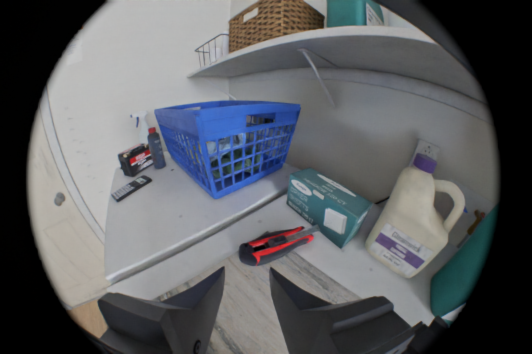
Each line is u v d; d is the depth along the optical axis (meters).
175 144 0.507
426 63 0.152
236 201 0.429
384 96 0.369
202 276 0.232
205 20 0.611
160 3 0.397
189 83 0.760
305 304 0.057
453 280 0.110
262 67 0.571
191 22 0.570
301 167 0.737
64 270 0.431
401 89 0.308
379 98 0.383
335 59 0.337
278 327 0.165
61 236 0.426
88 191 0.545
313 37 0.219
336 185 0.334
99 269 0.657
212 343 0.137
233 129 0.350
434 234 0.152
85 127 0.446
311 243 0.308
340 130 0.532
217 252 0.284
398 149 0.393
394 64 0.234
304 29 0.322
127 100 0.563
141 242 0.276
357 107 0.452
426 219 0.166
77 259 0.519
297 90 0.601
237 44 0.418
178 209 0.386
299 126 0.665
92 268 0.612
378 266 0.240
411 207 0.186
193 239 0.315
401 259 0.207
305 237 0.293
